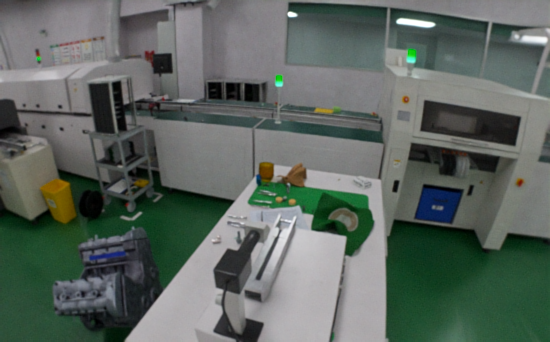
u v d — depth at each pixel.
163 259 2.284
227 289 0.493
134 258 1.575
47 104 3.180
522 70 4.956
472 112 2.202
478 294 1.871
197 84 4.970
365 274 0.892
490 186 2.306
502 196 2.053
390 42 5.682
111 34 3.239
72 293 1.232
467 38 5.112
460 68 5.407
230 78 5.086
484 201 2.376
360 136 2.475
